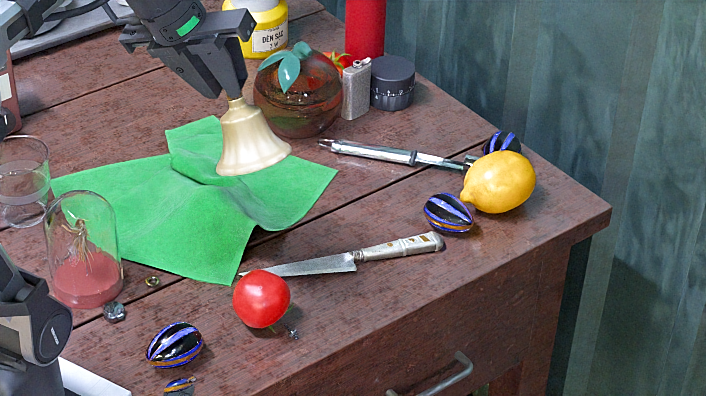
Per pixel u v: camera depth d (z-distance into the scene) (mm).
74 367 1354
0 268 1138
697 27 1548
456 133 1727
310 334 1418
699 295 1671
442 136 1720
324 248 1532
